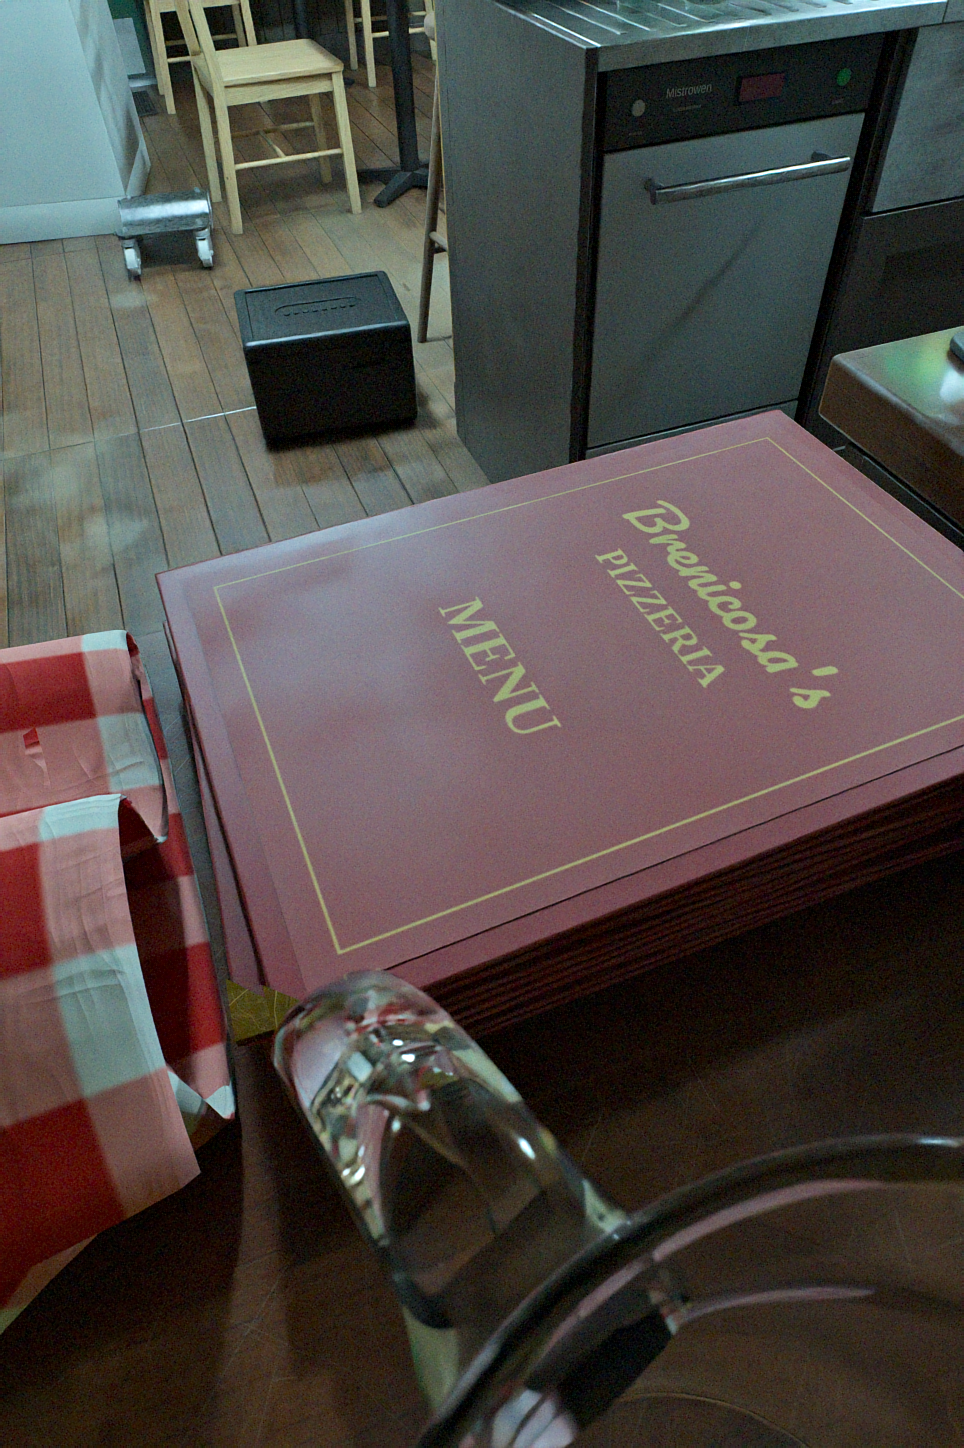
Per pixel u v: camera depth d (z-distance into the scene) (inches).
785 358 66.12
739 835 11.13
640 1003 11.83
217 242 125.74
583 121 49.36
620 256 56.26
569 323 57.97
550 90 51.69
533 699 12.79
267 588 14.66
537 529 15.49
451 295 78.72
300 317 85.36
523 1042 11.53
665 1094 11.04
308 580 14.77
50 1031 8.33
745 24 49.13
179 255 123.01
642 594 14.25
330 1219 10.23
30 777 13.21
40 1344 9.52
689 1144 10.64
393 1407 9.06
